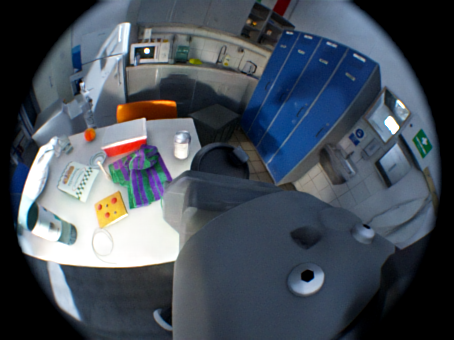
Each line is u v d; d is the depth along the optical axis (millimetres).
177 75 1135
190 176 93
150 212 368
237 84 1491
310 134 979
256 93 1512
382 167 557
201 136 1388
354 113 651
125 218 324
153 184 420
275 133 1379
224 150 176
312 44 584
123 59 666
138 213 350
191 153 559
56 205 196
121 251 262
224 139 1710
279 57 988
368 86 377
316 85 768
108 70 659
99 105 912
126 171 373
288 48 831
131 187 360
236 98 1698
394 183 436
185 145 457
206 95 1516
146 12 378
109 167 385
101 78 677
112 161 409
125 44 553
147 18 458
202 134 1361
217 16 695
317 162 1362
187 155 517
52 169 235
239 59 1561
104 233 263
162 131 585
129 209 345
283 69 1015
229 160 176
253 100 1600
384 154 529
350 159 950
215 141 1445
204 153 158
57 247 127
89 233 237
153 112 686
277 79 1138
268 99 1352
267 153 1556
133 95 1095
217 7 573
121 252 260
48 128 256
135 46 657
